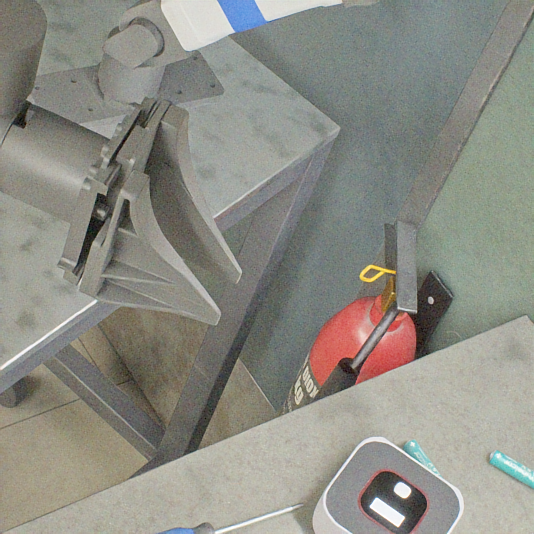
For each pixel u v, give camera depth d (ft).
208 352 6.296
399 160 5.640
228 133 5.203
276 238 5.685
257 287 5.906
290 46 5.992
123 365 8.002
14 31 2.878
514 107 4.905
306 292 6.384
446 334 5.513
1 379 4.445
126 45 4.859
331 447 4.559
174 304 3.158
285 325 6.587
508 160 4.996
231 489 4.373
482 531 4.520
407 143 5.575
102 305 4.696
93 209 3.028
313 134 5.313
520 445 4.759
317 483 4.466
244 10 4.598
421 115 5.468
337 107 5.856
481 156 5.096
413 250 5.285
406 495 4.366
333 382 5.223
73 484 7.485
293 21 5.931
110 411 6.999
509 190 5.032
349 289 6.127
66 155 3.020
